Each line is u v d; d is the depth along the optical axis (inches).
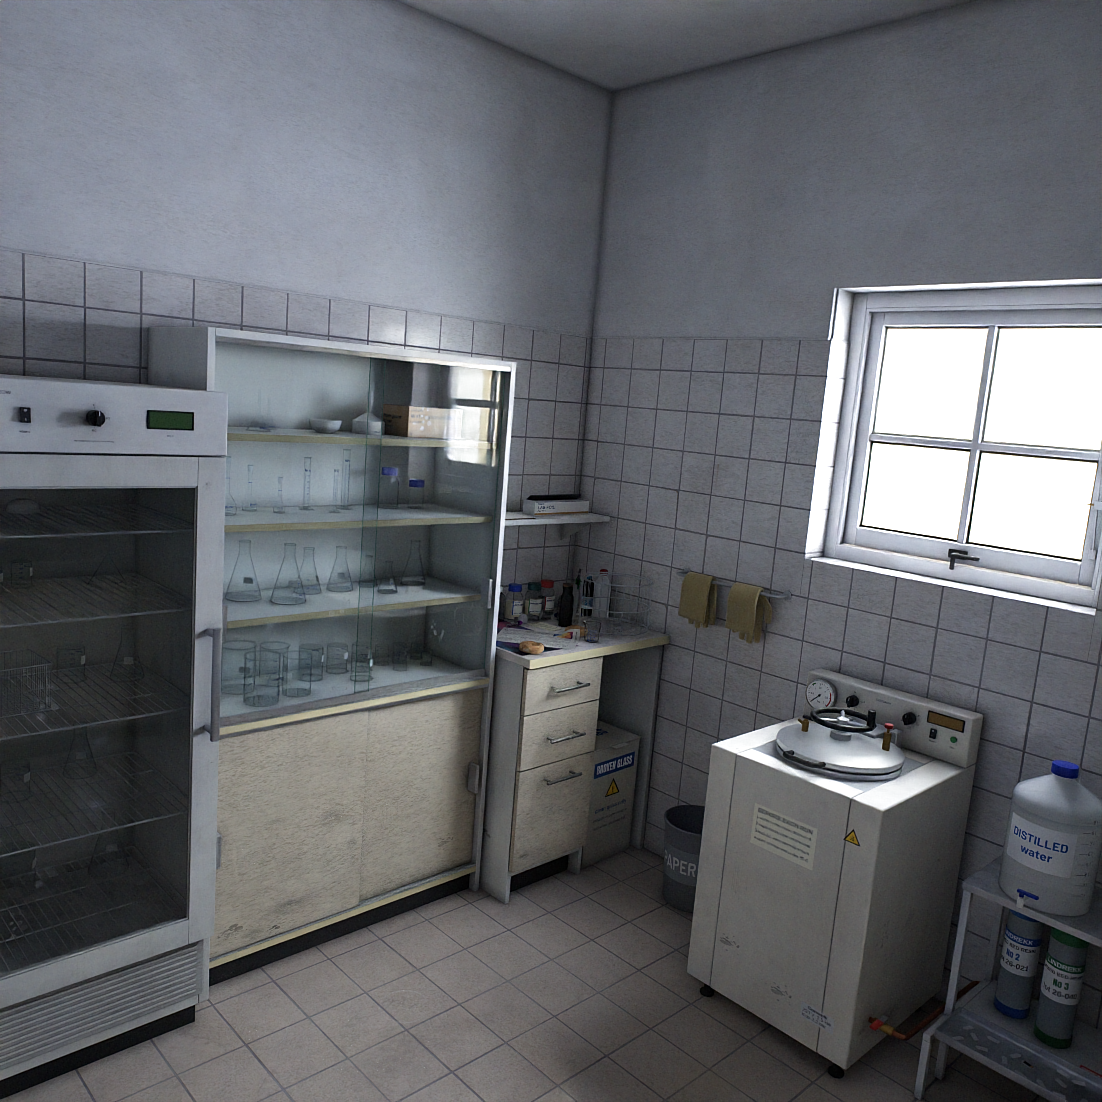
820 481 125.69
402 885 124.80
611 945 122.25
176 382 100.04
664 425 142.65
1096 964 102.59
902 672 117.07
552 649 129.87
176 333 99.39
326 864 114.94
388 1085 94.55
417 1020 104.67
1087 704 101.93
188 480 88.54
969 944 112.66
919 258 113.17
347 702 112.88
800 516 126.42
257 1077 94.24
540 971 115.48
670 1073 99.43
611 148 148.00
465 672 126.15
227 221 109.34
